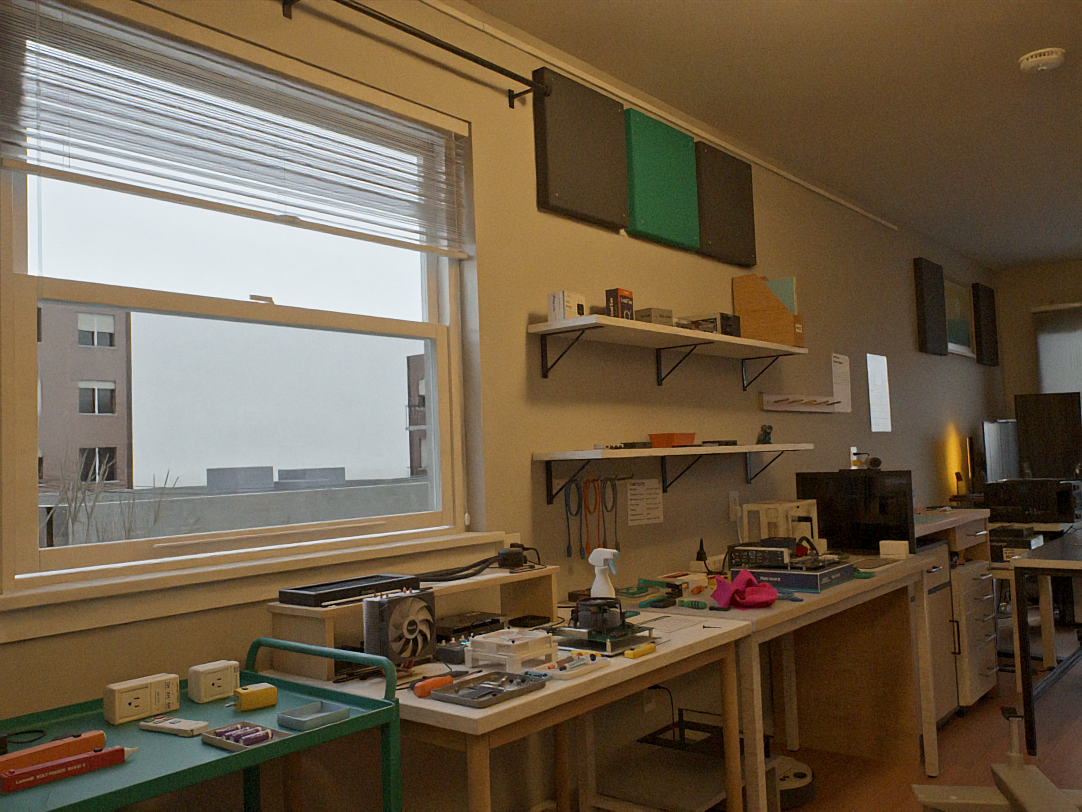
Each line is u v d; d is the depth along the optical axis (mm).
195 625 1822
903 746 3342
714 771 2633
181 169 1899
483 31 2601
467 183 2551
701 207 3431
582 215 2851
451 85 2492
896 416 5049
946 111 3554
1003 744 3524
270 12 2056
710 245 3445
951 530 3876
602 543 2883
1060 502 4945
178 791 1773
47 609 1601
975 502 5638
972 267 6463
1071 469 6252
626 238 3103
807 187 4288
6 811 1124
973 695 3872
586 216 2865
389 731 1491
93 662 1666
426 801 2255
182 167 1900
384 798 1495
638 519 3045
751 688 2221
